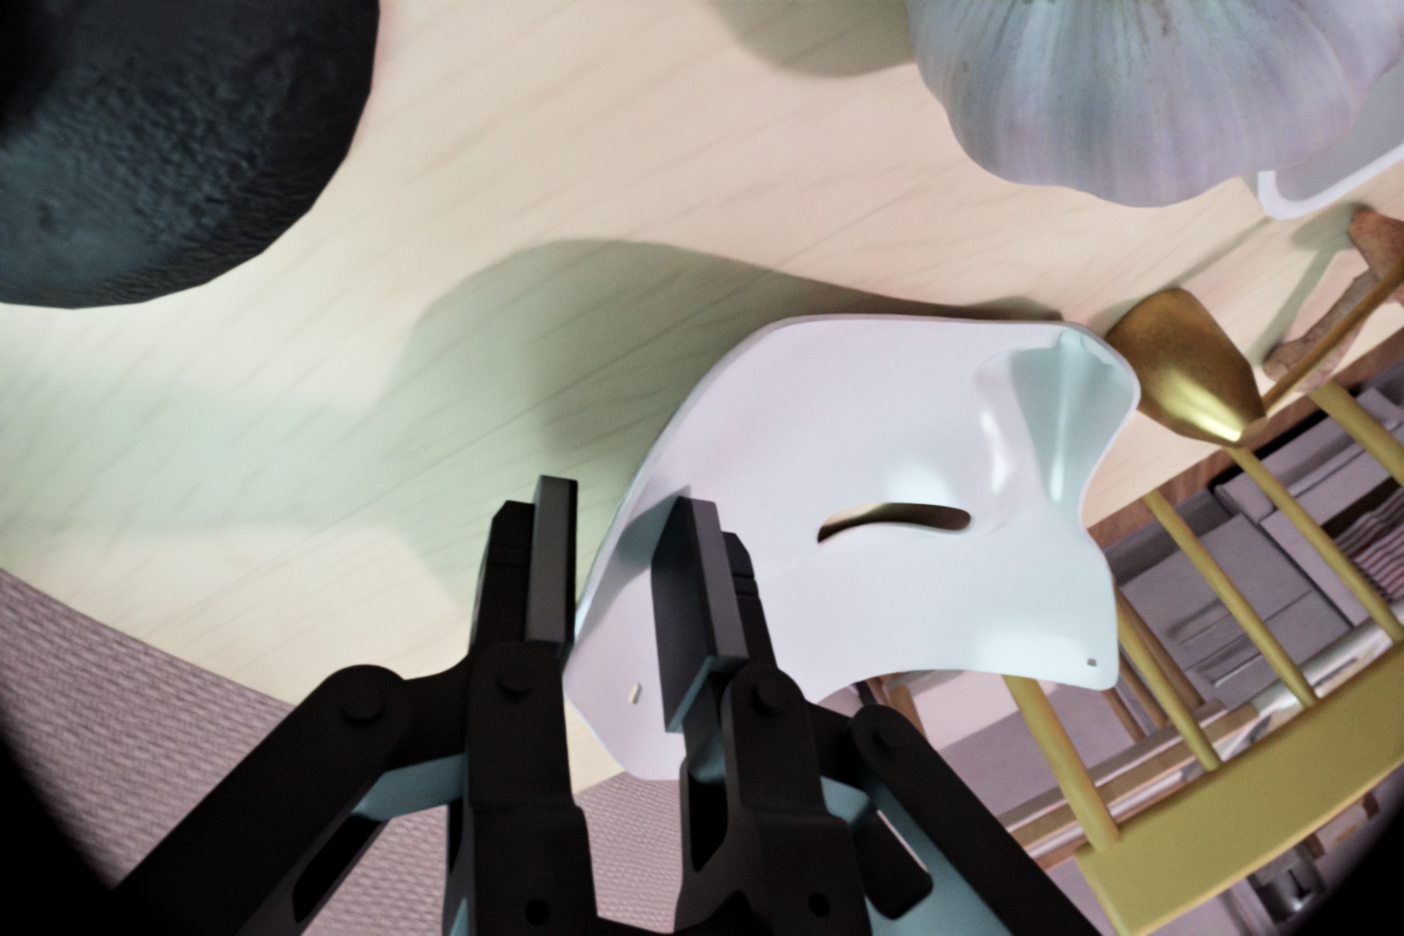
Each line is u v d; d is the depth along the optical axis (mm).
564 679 121
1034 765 1726
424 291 112
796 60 107
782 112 112
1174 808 448
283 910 65
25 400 101
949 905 88
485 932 61
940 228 136
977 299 152
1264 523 1874
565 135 104
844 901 74
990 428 164
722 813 103
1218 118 68
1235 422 152
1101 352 148
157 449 114
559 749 84
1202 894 415
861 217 129
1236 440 153
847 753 100
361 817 83
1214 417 155
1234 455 547
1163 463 229
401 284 110
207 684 312
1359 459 1851
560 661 101
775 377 129
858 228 130
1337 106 64
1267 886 1457
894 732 101
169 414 111
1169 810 449
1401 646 432
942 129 122
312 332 111
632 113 105
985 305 154
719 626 111
